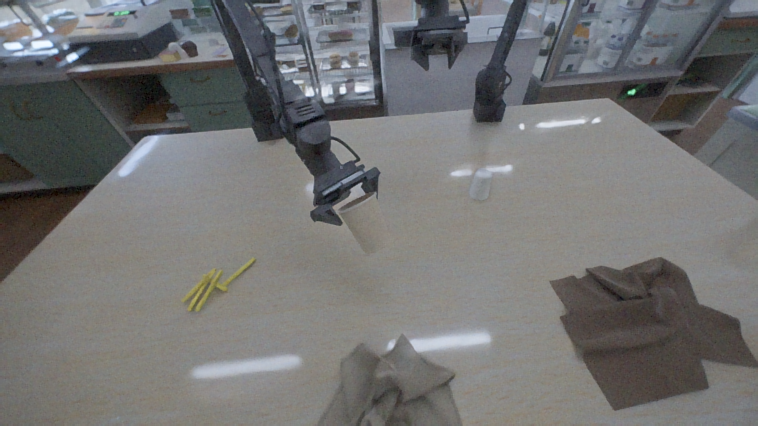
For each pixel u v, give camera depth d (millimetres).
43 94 1649
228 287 609
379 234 479
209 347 523
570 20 1631
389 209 754
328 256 655
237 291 602
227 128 1918
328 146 480
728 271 586
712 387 447
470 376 472
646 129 972
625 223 687
